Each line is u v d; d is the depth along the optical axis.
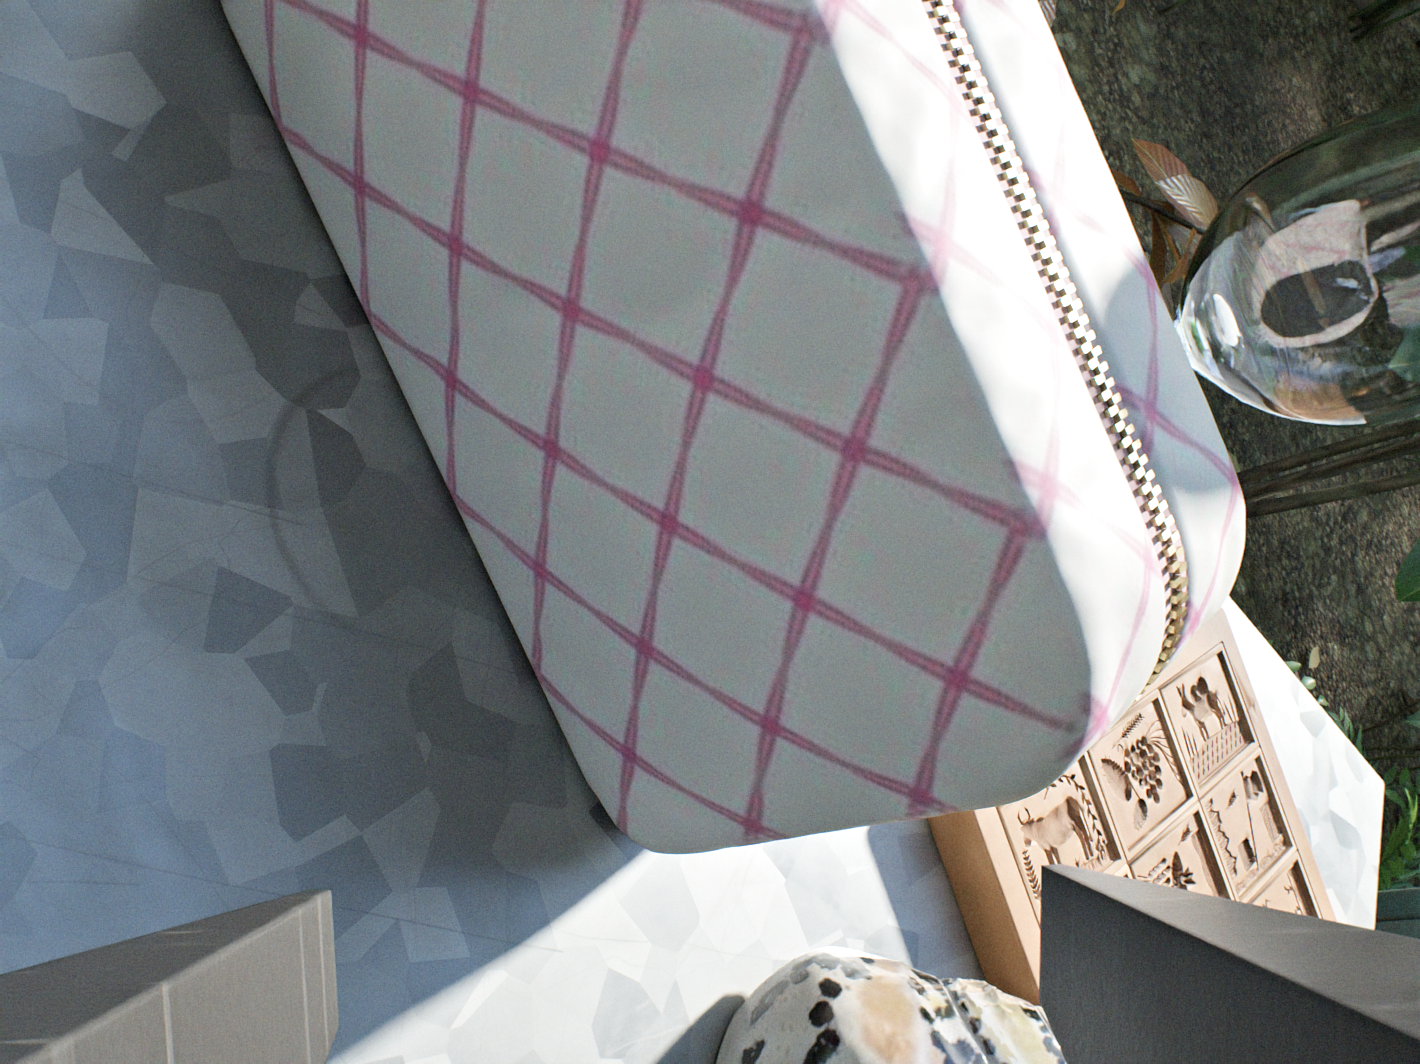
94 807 0.296
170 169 0.343
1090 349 0.303
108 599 0.308
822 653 0.305
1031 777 0.294
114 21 0.342
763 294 0.286
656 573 0.324
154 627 0.313
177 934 0.092
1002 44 0.309
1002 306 0.281
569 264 0.308
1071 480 0.283
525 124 0.302
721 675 0.324
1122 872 0.505
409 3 0.310
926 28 0.290
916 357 0.276
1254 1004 0.076
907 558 0.288
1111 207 0.323
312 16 0.333
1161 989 0.088
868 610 0.296
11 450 0.302
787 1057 0.370
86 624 0.303
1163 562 0.306
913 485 0.283
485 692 0.367
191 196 0.345
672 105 0.284
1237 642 0.641
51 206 0.321
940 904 0.464
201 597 0.322
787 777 0.329
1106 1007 0.096
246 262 0.350
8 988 0.079
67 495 0.307
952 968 0.461
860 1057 0.364
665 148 0.287
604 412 0.316
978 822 0.458
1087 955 0.099
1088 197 0.318
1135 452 0.305
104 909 0.292
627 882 0.382
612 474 0.321
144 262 0.332
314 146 0.352
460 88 0.309
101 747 0.299
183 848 0.306
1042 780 0.294
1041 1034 0.381
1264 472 2.799
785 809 0.335
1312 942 0.080
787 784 0.330
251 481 0.337
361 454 0.359
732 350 0.293
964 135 0.289
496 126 0.307
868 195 0.272
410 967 0.334
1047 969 0.106
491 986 0.347
